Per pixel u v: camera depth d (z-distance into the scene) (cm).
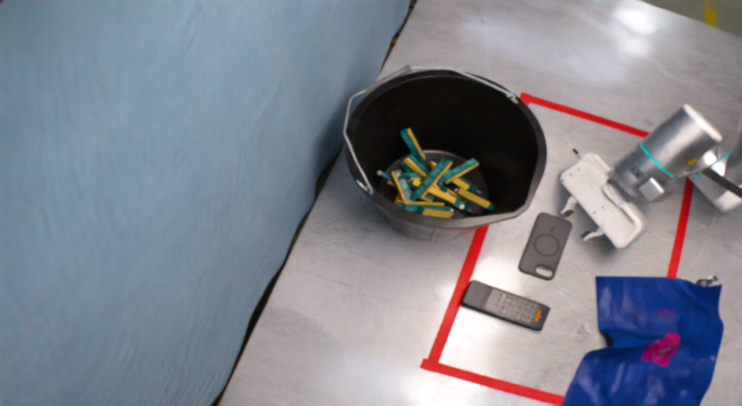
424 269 113.6
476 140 114.6
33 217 37.8
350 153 94.6
